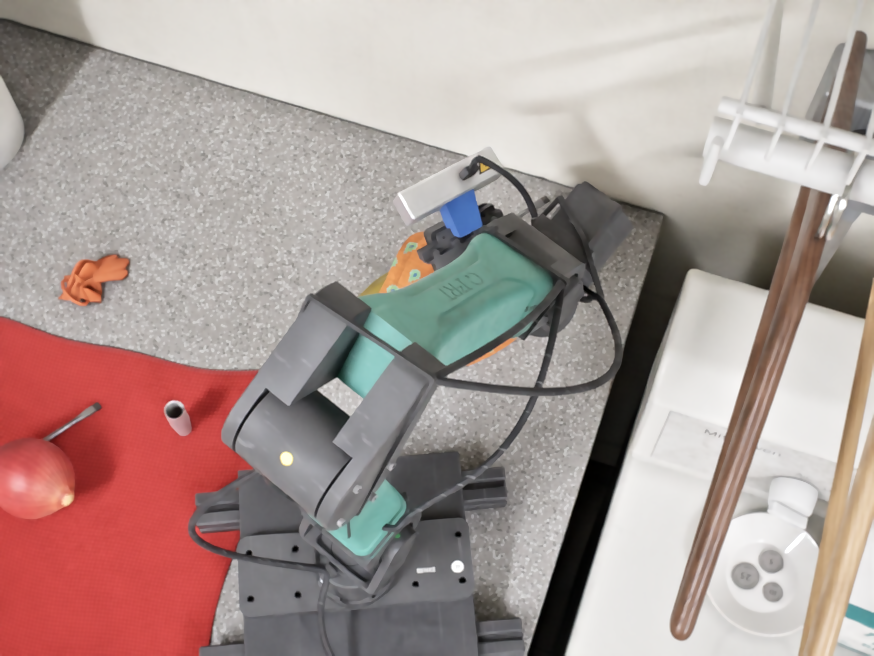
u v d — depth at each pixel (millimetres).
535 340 1378
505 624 1241
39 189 1442
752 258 1457
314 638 1230
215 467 1328
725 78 1198
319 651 1226
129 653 1262
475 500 1285
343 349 893
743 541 1286
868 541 1205
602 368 1367
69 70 1496
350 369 910
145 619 1274
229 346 1376
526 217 1429
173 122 1472
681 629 830
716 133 749
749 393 826
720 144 713
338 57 1372
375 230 1424
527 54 1262
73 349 1373
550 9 1192
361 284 1401
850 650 1258
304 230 1424
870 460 811
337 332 871
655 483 1318
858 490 816
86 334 1381
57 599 1281
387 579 1168
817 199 831
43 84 1490
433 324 907
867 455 816
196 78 1492
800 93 1182
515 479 1324
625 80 1249
